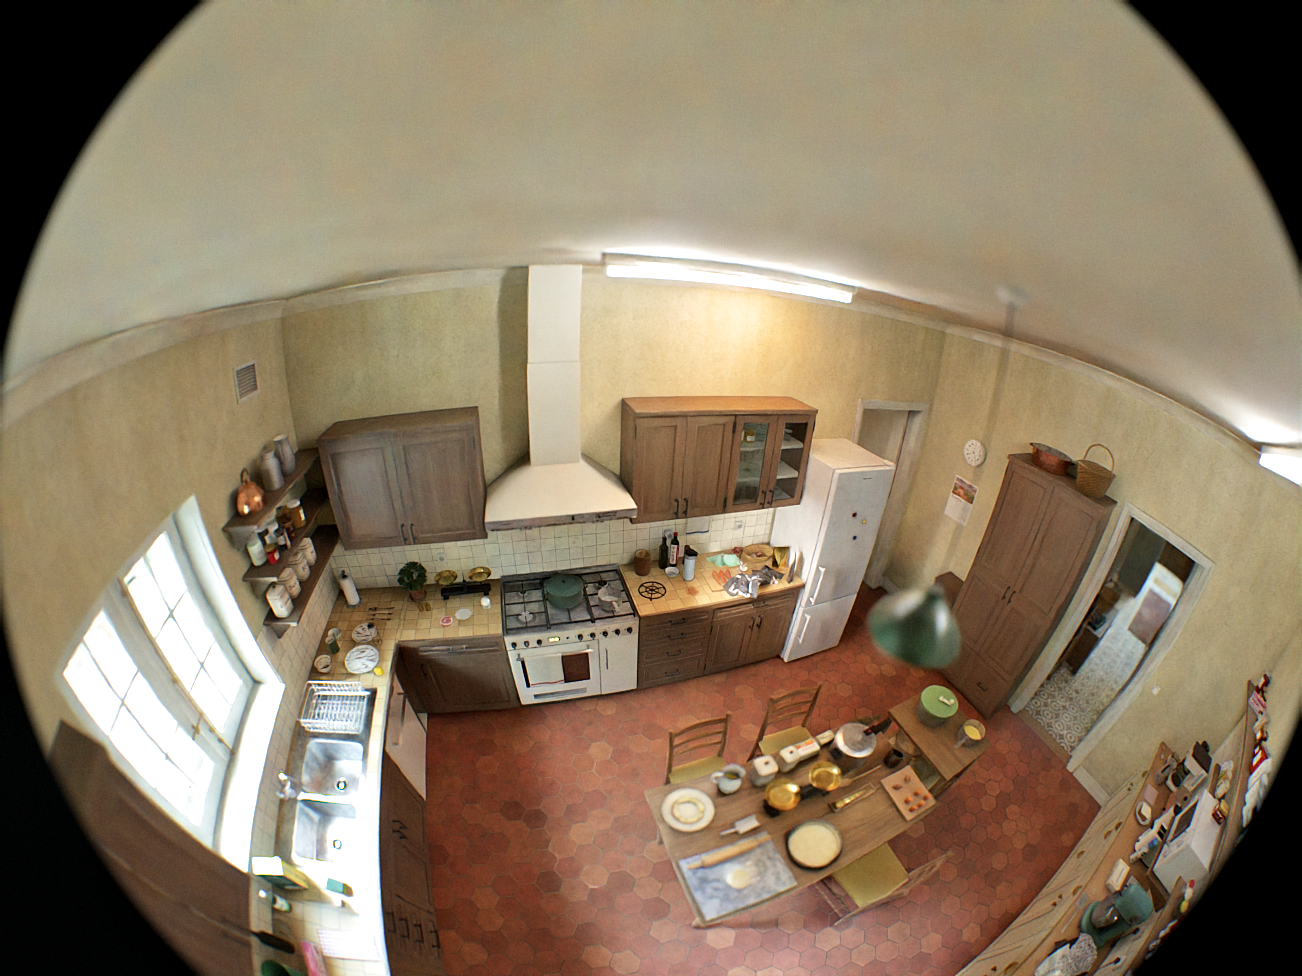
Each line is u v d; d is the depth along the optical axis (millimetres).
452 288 2199
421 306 2177
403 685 2521
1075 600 2334
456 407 2514
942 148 218
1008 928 930
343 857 1107
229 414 1380
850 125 233
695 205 633
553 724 2926
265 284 902
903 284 1319
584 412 2806
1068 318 753
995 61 84
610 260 1523
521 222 792
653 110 258
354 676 2018
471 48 135
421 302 2166
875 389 3486
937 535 3903
